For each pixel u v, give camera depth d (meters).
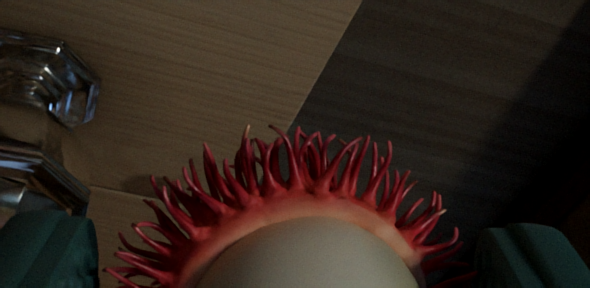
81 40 0.335
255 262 0.106
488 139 1.770
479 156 1.809
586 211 1.658
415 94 1.663
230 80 0.354
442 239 2.031
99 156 0.386
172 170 0.395
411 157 1.803
